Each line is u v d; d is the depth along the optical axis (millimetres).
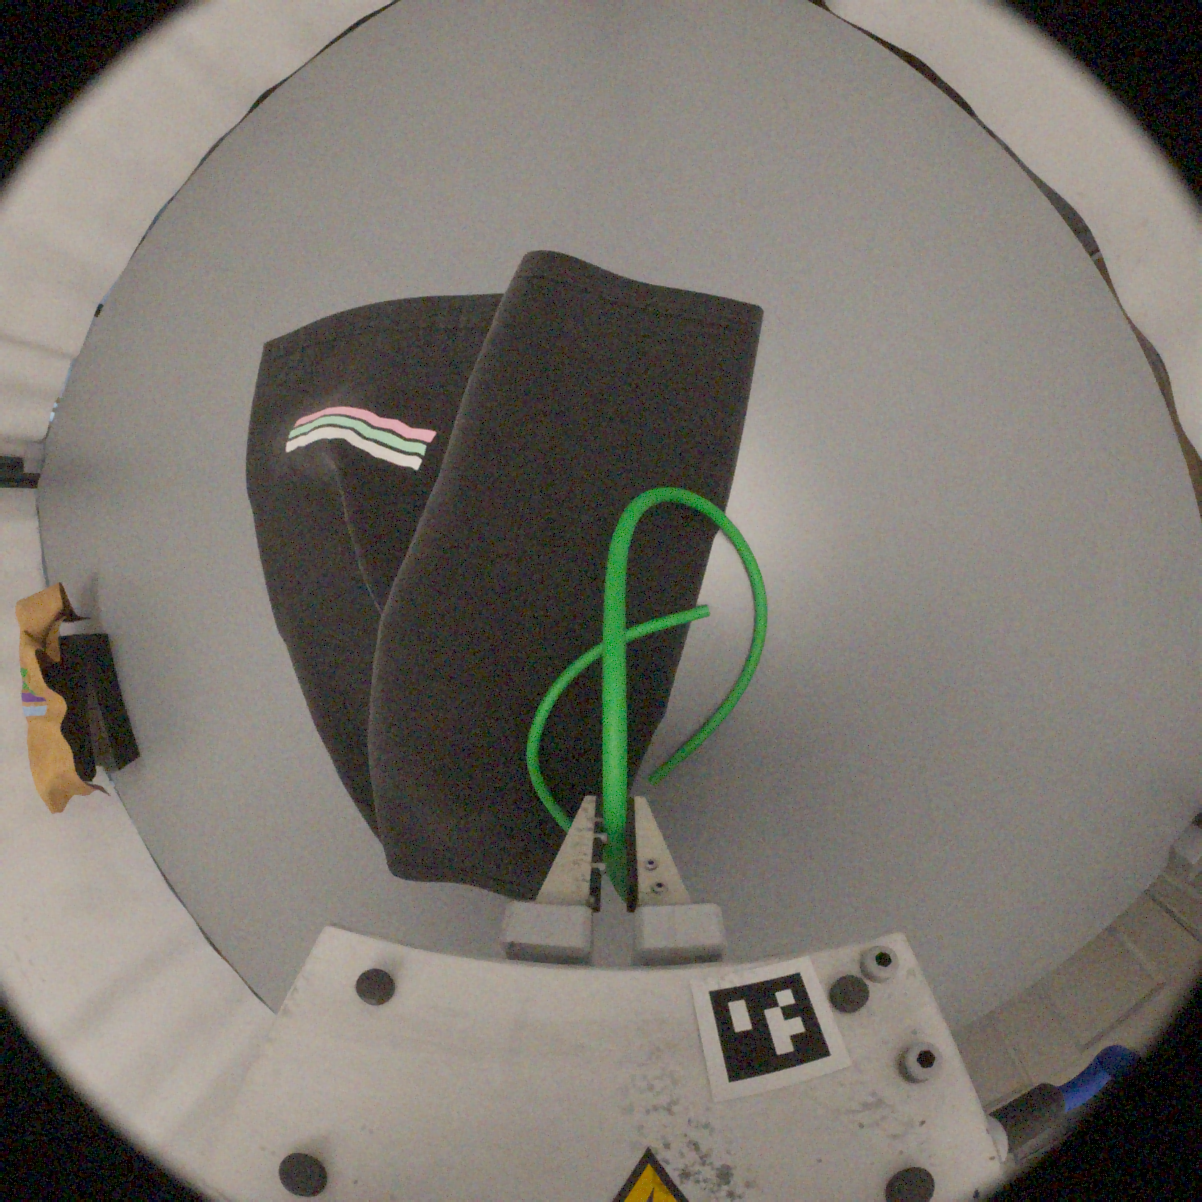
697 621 204
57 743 214
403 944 53
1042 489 162
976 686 181
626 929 230
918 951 199
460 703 191
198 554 261
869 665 191
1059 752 171
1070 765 169
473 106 187
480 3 167
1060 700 169
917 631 185
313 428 199
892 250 162
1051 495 161
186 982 294
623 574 119
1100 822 164
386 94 194
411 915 260
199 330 244
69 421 314
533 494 188
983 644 178
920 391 171
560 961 61
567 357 181
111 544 294
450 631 190
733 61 153
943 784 188
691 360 186
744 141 166
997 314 154
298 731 256
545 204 191
